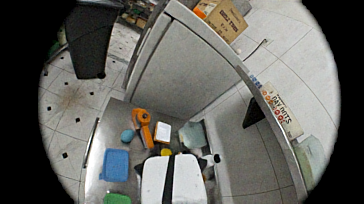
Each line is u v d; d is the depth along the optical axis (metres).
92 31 0.716
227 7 0.460
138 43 0.967
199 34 0.433
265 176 0.381
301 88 0.364
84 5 0.441
